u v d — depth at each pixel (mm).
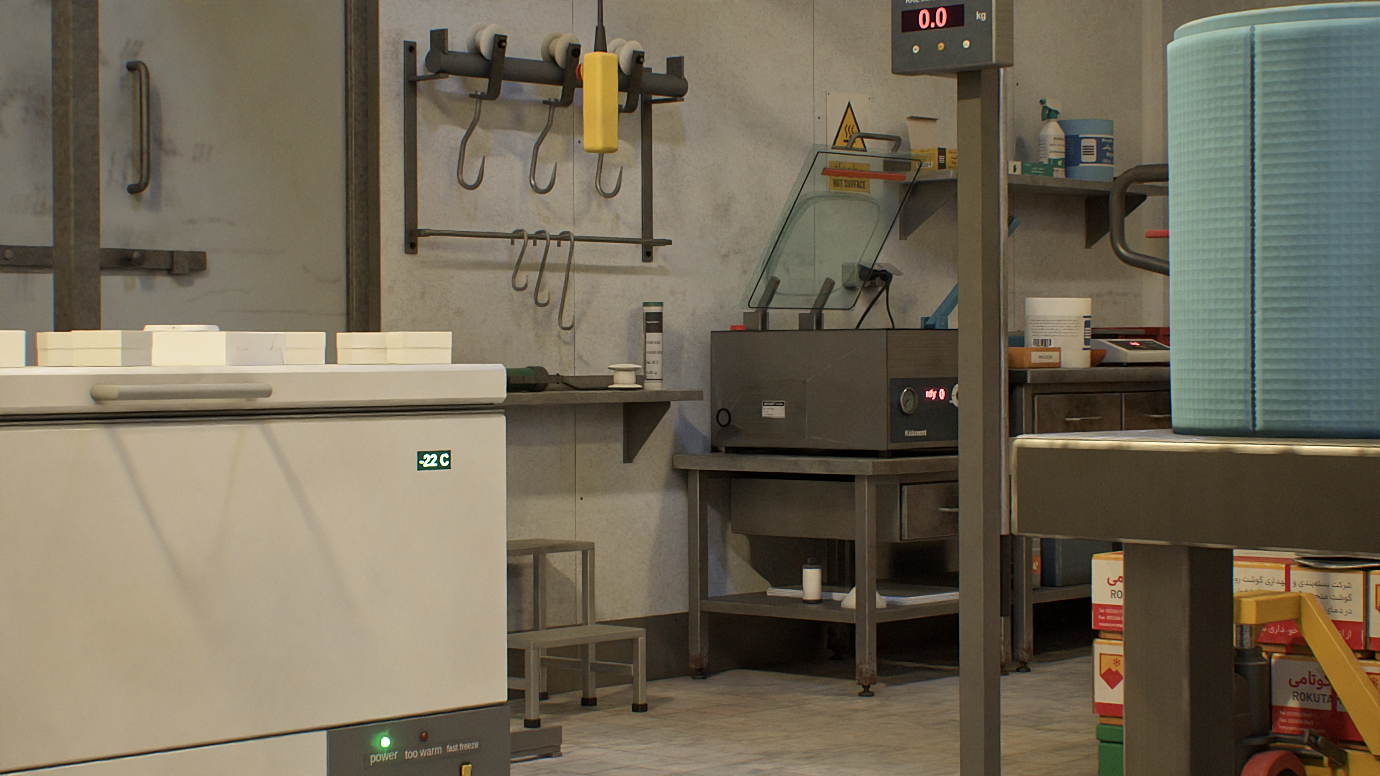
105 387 3632
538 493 7019
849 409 7086
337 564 3972
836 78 7927
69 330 4551
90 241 4571
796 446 7211
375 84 6614
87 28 4565
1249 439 1223
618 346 7242
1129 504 1264
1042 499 1302
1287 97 1236
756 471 7553
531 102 6996
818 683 7263
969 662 5190
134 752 3707
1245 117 1251
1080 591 7693
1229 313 1260
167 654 3744
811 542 7847
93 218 4575
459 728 4154
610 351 7219
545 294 7036
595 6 7173
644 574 7320
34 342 5942
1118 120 9038
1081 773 5679
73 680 3629
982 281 5164
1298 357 1234
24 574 3572
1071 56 8831
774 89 7719
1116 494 1269
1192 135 1284
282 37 6457
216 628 3807
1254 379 1251
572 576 7113
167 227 6208
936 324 7681
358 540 4002
